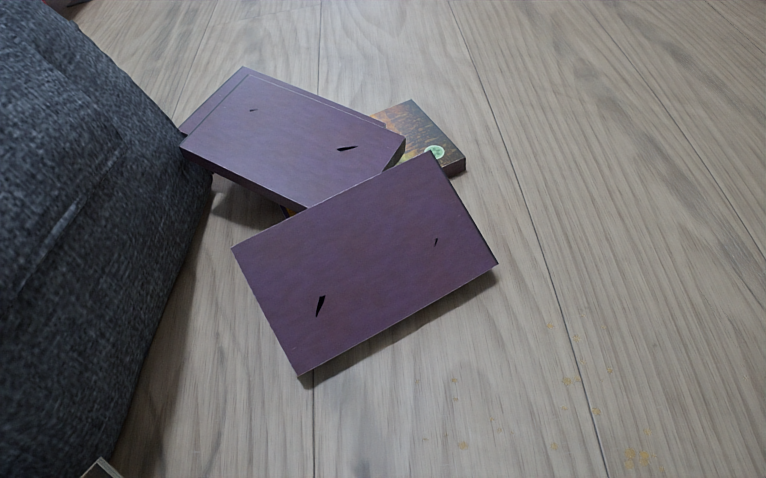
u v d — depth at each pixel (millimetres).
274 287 364
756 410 299
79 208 292
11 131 254
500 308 384
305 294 366
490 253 390
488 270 408
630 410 317
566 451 308
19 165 252
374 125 454
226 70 670
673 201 424
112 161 337
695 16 620
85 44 372
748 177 429
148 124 412
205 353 393
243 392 368
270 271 366
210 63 691
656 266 385
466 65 596
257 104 464
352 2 750
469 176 477
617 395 326
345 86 600
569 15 649
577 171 463
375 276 375
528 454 311
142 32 813
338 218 382
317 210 381
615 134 488
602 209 430
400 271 378
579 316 369
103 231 327
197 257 460
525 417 328
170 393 374
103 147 330
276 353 386
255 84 478
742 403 304
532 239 421
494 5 689
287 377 372
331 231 379
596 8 656
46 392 267
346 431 339
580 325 364
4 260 233
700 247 389
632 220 418
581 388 334
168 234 417
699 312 353
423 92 571
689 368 328
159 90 667
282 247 371
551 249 411
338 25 706
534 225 430
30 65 291
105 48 801
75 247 300
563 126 505
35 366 267
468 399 342
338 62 638
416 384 355
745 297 354
